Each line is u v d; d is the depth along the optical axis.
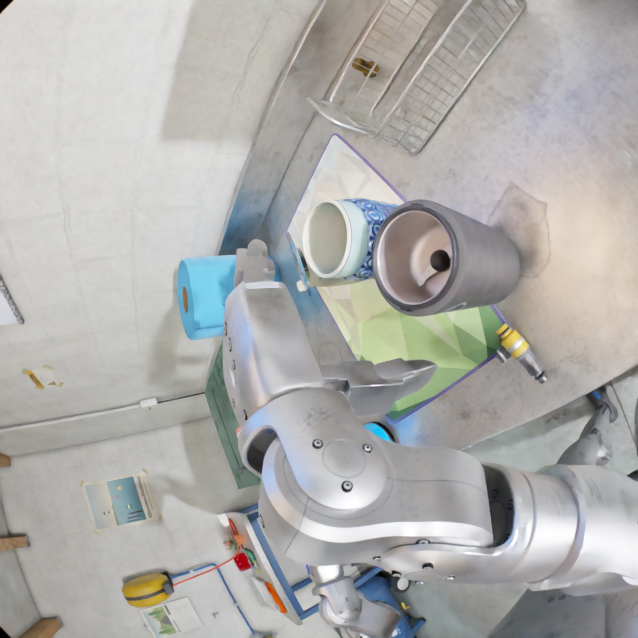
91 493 1.467
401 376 0.183
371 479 0.100
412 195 0.370
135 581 1.167
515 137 0.246
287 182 0.604
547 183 0.233
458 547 0.087
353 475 0.098
